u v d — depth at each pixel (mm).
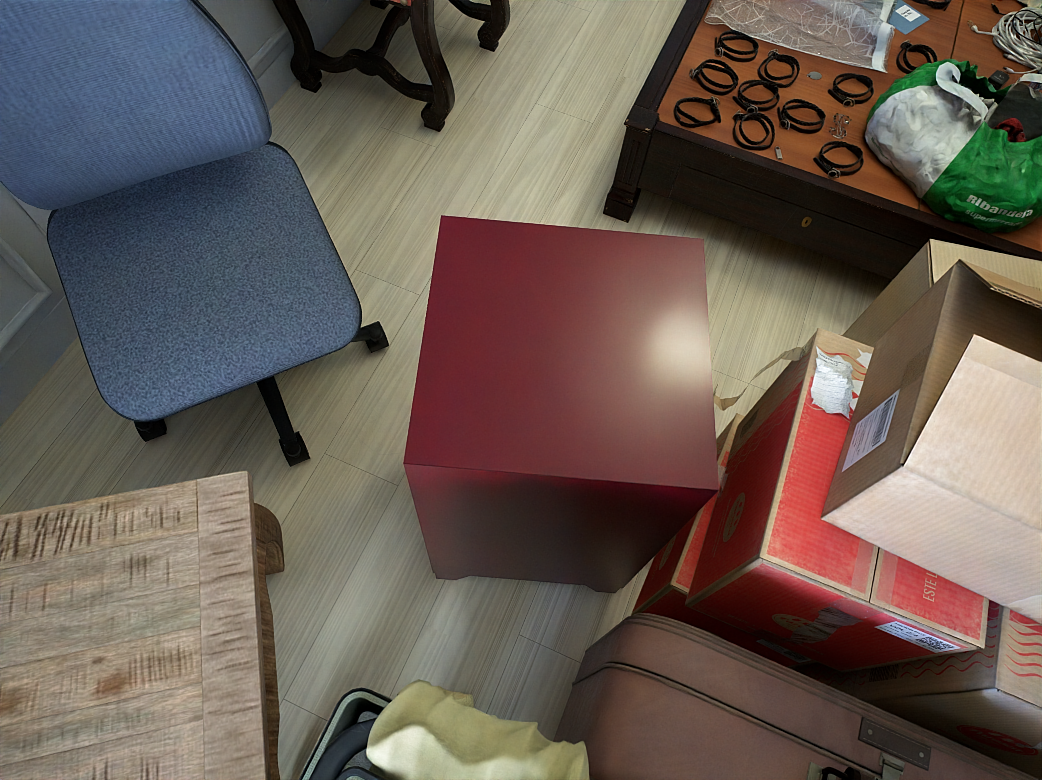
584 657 1347
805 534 879
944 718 990
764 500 943
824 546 874
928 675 948
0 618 1066
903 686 996
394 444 1660
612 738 902
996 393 695
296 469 1620
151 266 1298
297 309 1300
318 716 1395
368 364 1751
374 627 1475
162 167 1242
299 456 1585
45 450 1609
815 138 1744
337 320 1317
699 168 1754
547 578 1429
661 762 869
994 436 696
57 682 1032
